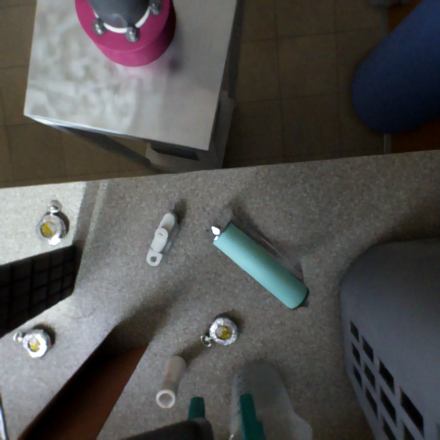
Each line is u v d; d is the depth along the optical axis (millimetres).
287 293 238
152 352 391
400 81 905
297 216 365
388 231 363
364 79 1089
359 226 363
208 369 391
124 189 369
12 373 402
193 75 447
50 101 459
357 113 1205
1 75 1252
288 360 385
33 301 303
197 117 453
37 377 401
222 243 237
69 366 398
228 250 239
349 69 1197
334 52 1192
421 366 179
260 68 1210
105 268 381
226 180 364
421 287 205
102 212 374
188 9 437
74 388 348
